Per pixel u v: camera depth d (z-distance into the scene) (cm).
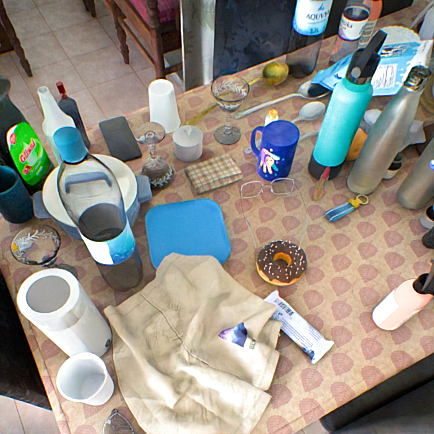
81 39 235.2
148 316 71.7
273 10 122.4
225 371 66.7
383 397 95.2
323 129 76.7
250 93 100.0
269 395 64.5
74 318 54.0
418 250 78.4
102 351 67.8
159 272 72.5
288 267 72.3
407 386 96.4
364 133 84.4
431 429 54.8
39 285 53.7
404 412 69.3
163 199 85.1
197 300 72.3
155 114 90.5
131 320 71.5
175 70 186.2
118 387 66.7
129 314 72.4
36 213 75.9
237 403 64.9
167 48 175.5
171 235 80.6
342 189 85.7
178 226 81.6
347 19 91.9
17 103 211.0
